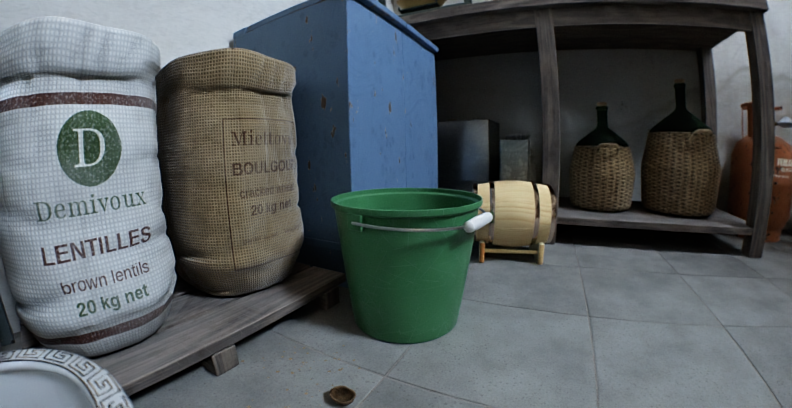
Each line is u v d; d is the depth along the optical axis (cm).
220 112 48.1
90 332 29.6
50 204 25.7
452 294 50.0
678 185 79.7
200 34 75.7
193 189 49.1
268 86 53.0
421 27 112.3
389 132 80.4
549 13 87.0
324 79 67.2
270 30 74.4
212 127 47.9
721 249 70.8
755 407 17.8
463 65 156.1
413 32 87.5
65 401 15.3
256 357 46.2
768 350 25.0
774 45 66.8
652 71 106.9
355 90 66.4
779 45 65.0
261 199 53.8
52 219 26.0
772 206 63.5
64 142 26.5
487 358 44.3
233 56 47.0
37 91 23.9
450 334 52.3
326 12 64.6
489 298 64.9
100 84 30.0
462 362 44.1
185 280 57.8
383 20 75.2
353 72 65.4
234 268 50.9
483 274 78.5
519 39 121.1
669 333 39.8
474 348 47.4
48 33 22.9
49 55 23.6
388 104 79.3
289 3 102.8
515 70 142.5
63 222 27.2
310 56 68.5
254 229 52.8
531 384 36.8
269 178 55.0
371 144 73.2
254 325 46.9
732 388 22.7
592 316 51.5
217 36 80.5
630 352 38.3
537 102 139.5
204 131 47.7
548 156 95.4
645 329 43.0
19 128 23.0
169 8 66.3
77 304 27.8
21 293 24.5
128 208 34.3
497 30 97.9
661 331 41.1
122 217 33.5
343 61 64.0
